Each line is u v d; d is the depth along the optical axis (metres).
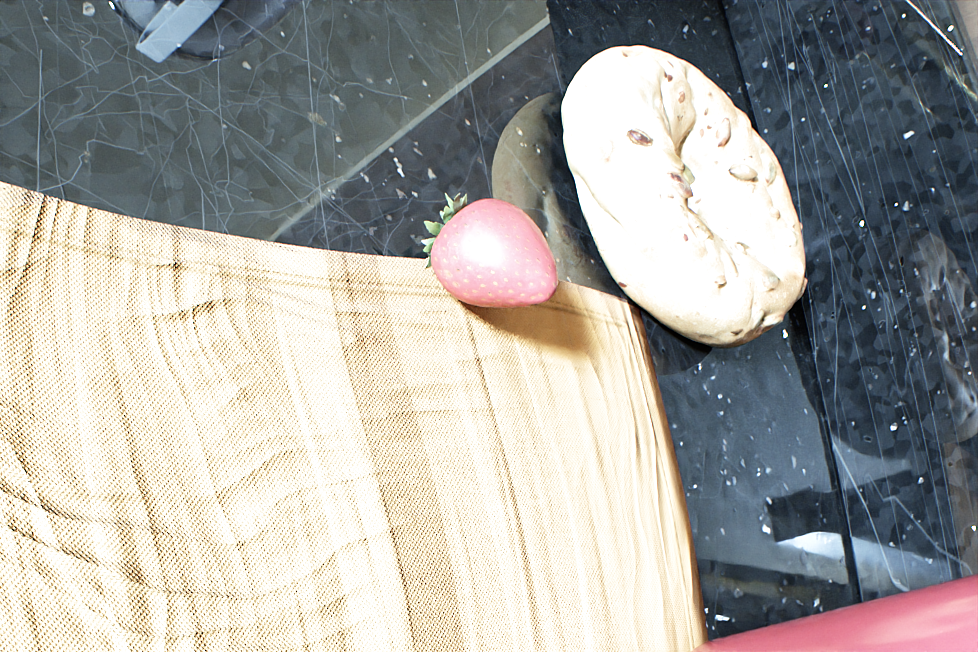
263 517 0.200
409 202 0.243
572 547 0.251
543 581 0.243
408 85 0.252
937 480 0.316
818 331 0.348
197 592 0.188
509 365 0.251
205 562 0.190
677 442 0.289
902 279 0.324
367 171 0.237
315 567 0.205
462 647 0.224
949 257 0.312
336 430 0.214
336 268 0.223
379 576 0.214
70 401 0.180
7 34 0.186
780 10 0.357
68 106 0.191
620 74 0.269
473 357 0.244
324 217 0.225
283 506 0.203
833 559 0.331
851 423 0.339
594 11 0.316
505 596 0.234
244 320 0.206
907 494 0.323
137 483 0.185
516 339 0.254
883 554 0.329
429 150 0.251
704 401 0.302
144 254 0.195
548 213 0.275
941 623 0.209
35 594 0.170
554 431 0.256
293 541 0.203
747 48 0.368
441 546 0.226
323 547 0.207
